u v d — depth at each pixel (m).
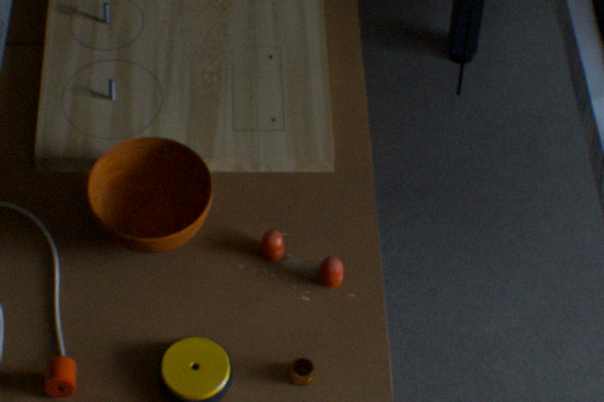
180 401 1.368
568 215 2.549
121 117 1.566
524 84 2.733
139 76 1.603
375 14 2.825
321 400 1.389
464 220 2.531
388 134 2.641
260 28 1.657
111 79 1.565
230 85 1.602
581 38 1.703
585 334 2.399
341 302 1.459
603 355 2.376
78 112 1.568
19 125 1.578
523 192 2.575
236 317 1.442
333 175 1.557
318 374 1.407
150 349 1.414
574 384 2.339
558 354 2.373
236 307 1.449
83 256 1.477
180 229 1.487
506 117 2.681
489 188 2.577
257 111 1.581
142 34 1.642
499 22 2.830
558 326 2.406
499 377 2.341
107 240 1.491
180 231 1.430
